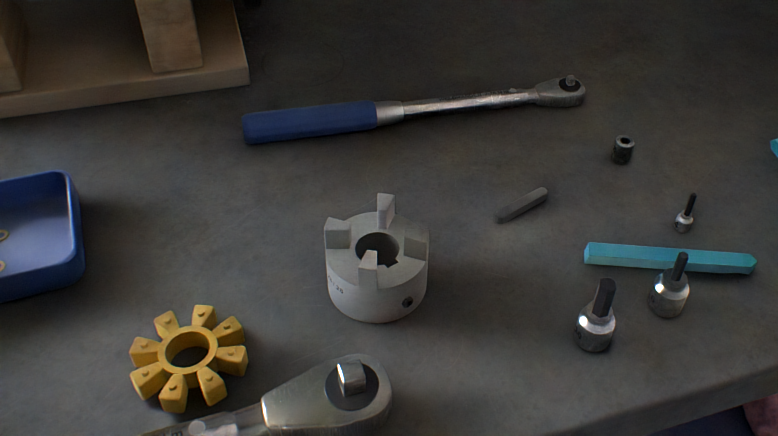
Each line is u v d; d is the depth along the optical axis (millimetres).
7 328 457
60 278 472
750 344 491
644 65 721
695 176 609
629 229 559
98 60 627
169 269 499
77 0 691
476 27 747
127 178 558
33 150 572
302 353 460
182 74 623
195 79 629
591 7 794
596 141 632
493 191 578
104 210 533
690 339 490
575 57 722
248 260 510
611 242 548
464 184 581
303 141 603
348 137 611
